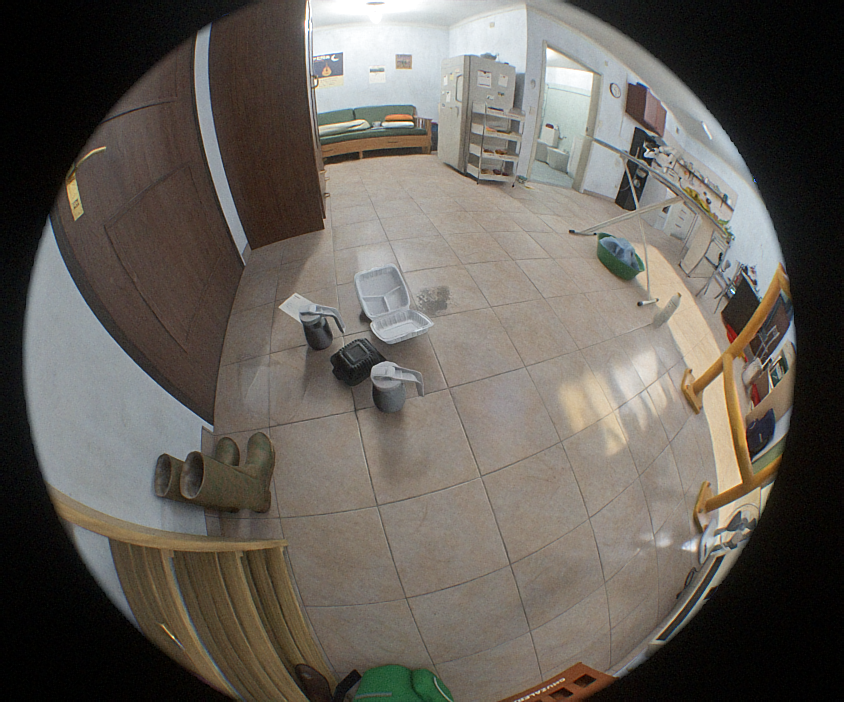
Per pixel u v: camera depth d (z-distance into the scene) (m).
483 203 1.753
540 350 0.954
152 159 0.307
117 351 0.321
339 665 0.291
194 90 0.295
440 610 0.452
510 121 1.693
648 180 1.956
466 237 1.412
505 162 2.222
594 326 1.038
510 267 1.255
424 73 2.113
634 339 1.000
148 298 0.460
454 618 0.431
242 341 0.979
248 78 0.480
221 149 0.784
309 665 0.247
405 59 1.836
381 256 1.285
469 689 0.206
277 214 1.289
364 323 1.025
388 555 0.563
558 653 0.249
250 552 0.477
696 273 1.575
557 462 0.703
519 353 0.946
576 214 1.876
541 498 0.640
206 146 0.643
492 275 1.208
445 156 2.276
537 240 1.455
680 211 1.870
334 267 1.241
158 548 0.142
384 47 1.576
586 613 0.343
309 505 0.638
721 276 0.976
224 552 0.315
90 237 0.157
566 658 0.214
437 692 0.163
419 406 0.829
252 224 1.271
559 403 0.823
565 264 1.318
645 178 1.957
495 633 0.377
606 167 2.075
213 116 0.578
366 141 2.472
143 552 0.122
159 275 0.517
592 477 0.656
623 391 0.836
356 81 2.074
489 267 1.245
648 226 2.319
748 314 0.766
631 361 0.922
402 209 1.631
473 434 0.774
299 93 0.703
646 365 0.907
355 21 0.948
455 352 0.947
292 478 0.682
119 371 0.322
